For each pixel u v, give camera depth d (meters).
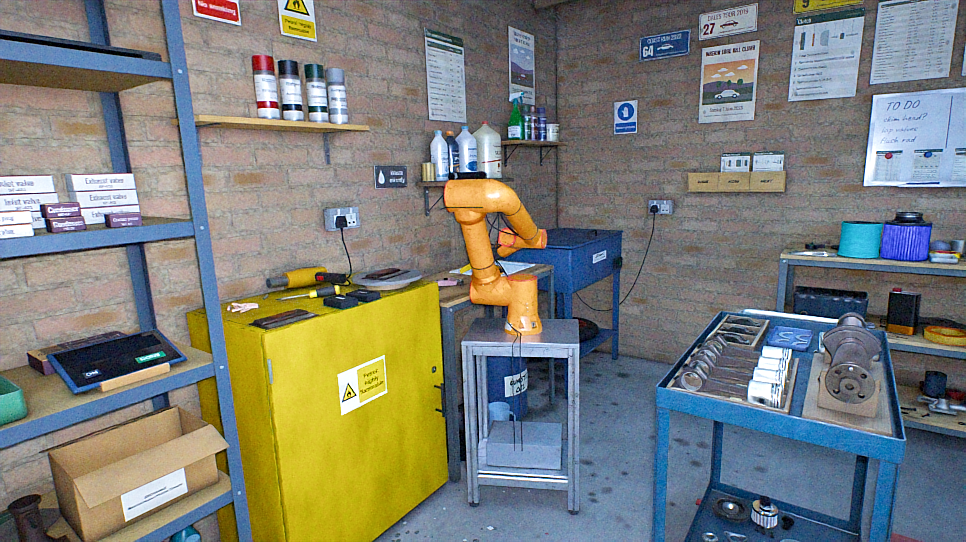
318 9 1.942
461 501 2.060
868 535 1.805
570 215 3.629
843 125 2.642
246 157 1.761
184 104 1.179
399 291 1.823
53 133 1.331
